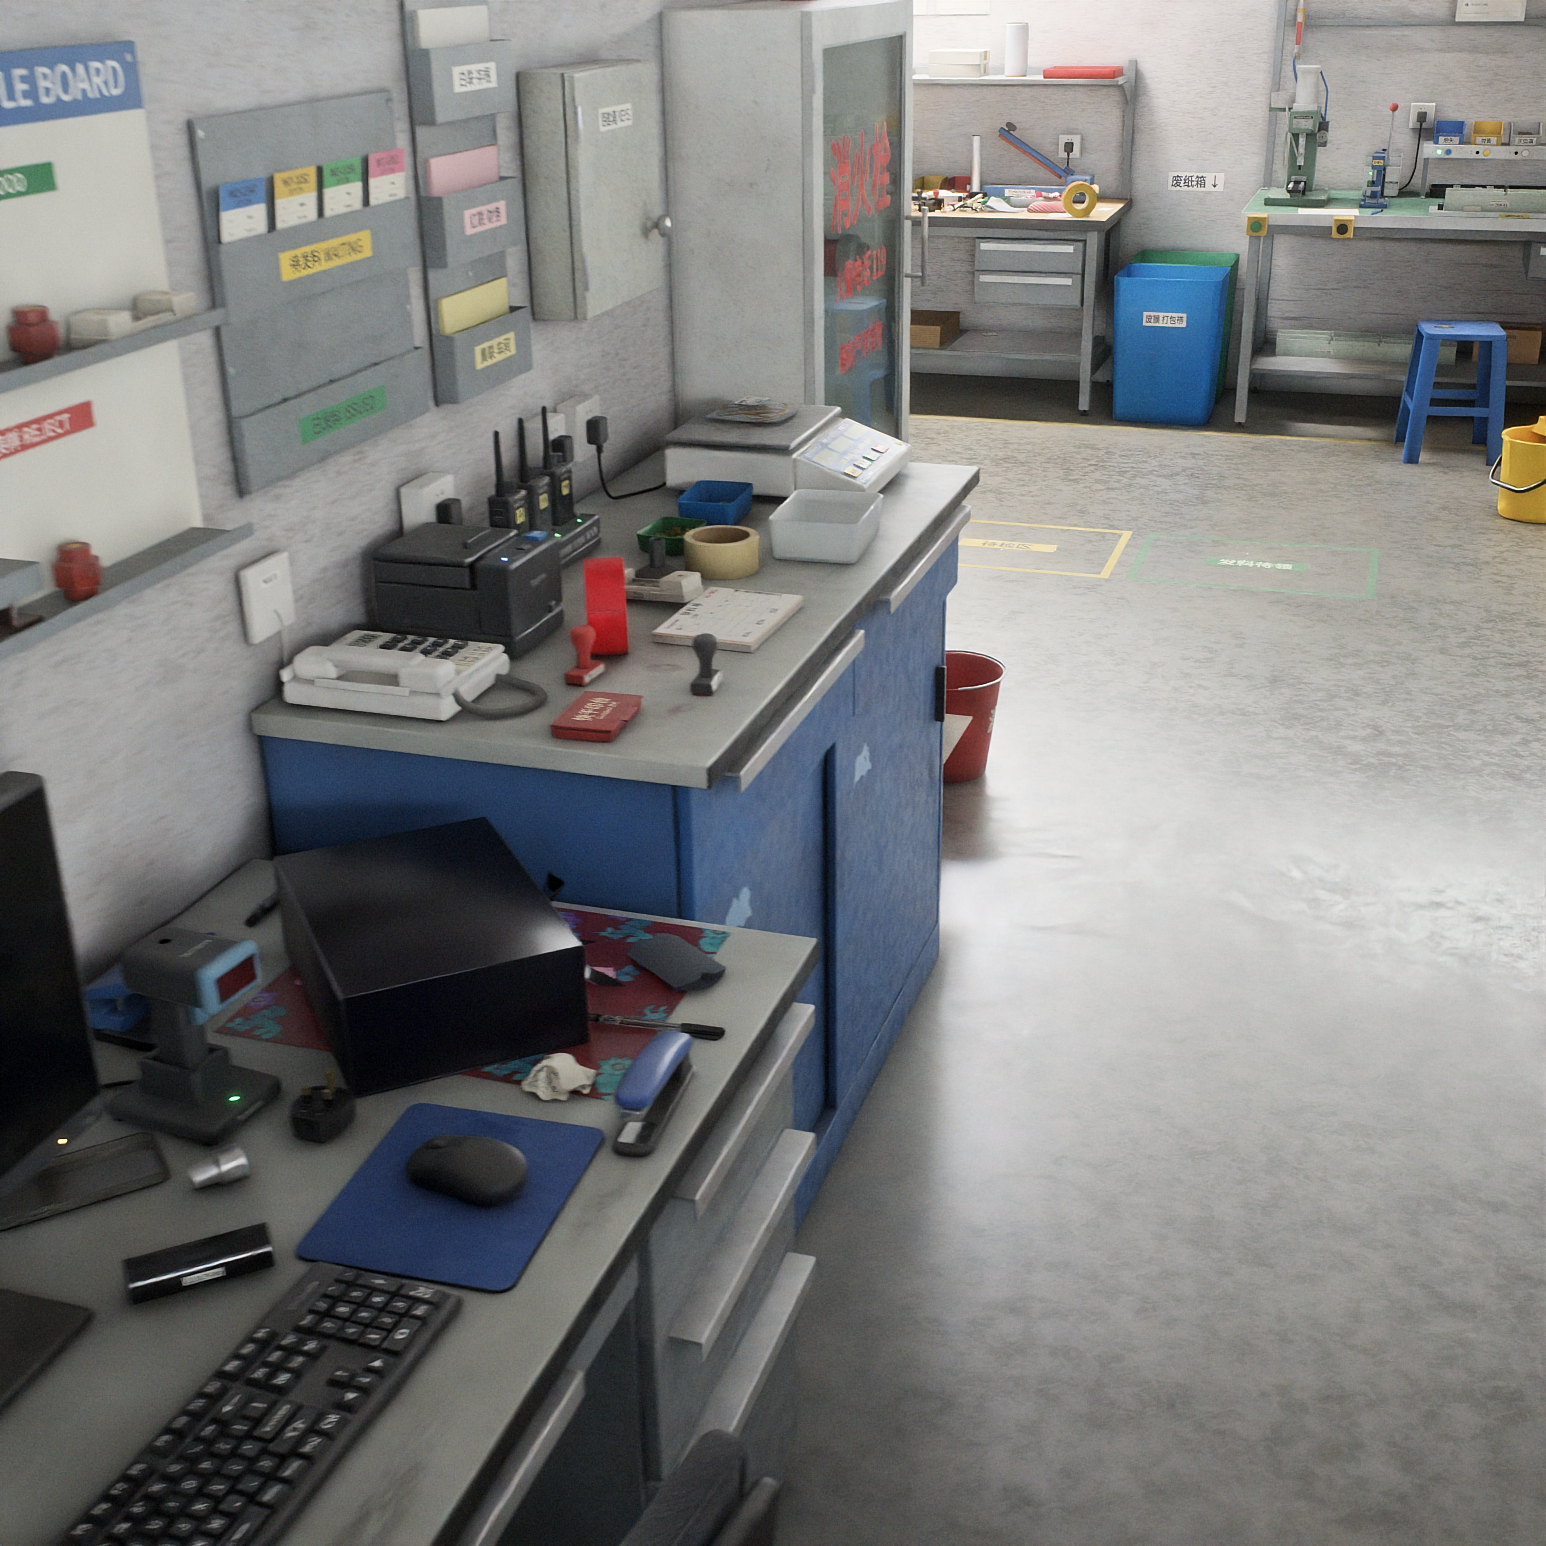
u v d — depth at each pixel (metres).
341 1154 1.668
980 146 7.655
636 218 2.873
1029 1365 2.502
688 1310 1.800
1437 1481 2.304
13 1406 1.384
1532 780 4.203
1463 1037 3.229
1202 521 6.107
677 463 2.972
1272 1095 3.076
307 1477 1.296
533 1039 1.805
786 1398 2.210
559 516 2.691
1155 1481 2.311
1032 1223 2.779
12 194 1.706
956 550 3.178
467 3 2.474
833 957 2.813
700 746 2.065
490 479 2.707
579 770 2.067
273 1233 1.567
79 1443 1.349
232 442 2.099
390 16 2.313
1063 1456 2.351
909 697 3.068
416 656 2.149
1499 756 4.328
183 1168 1.653
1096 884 3.773
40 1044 1.482
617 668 2.292
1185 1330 2.560
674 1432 1.819
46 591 1.809
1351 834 3.965
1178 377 7.247
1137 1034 3.254
